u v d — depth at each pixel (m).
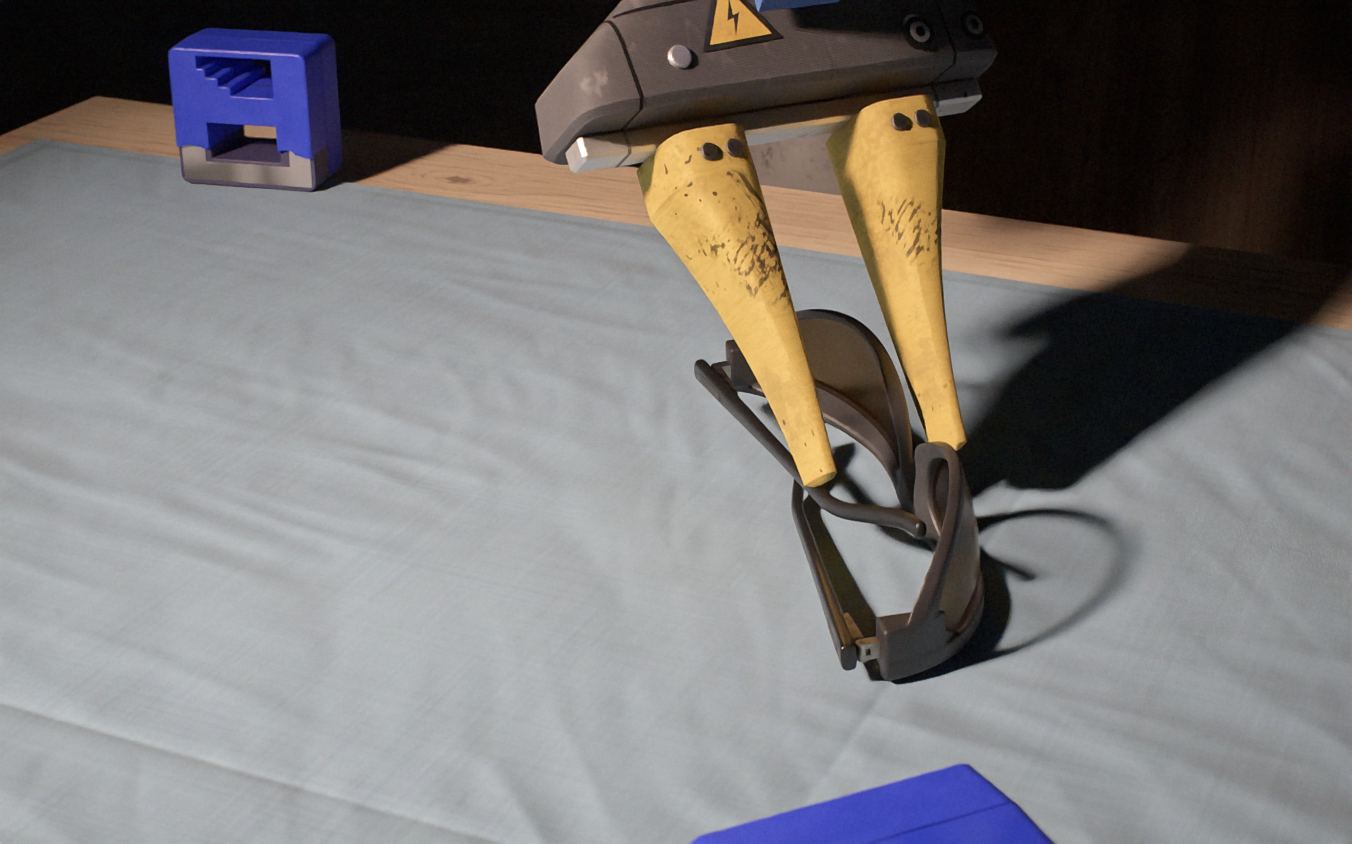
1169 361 0.624
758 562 0.517
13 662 0.479
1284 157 2.255
